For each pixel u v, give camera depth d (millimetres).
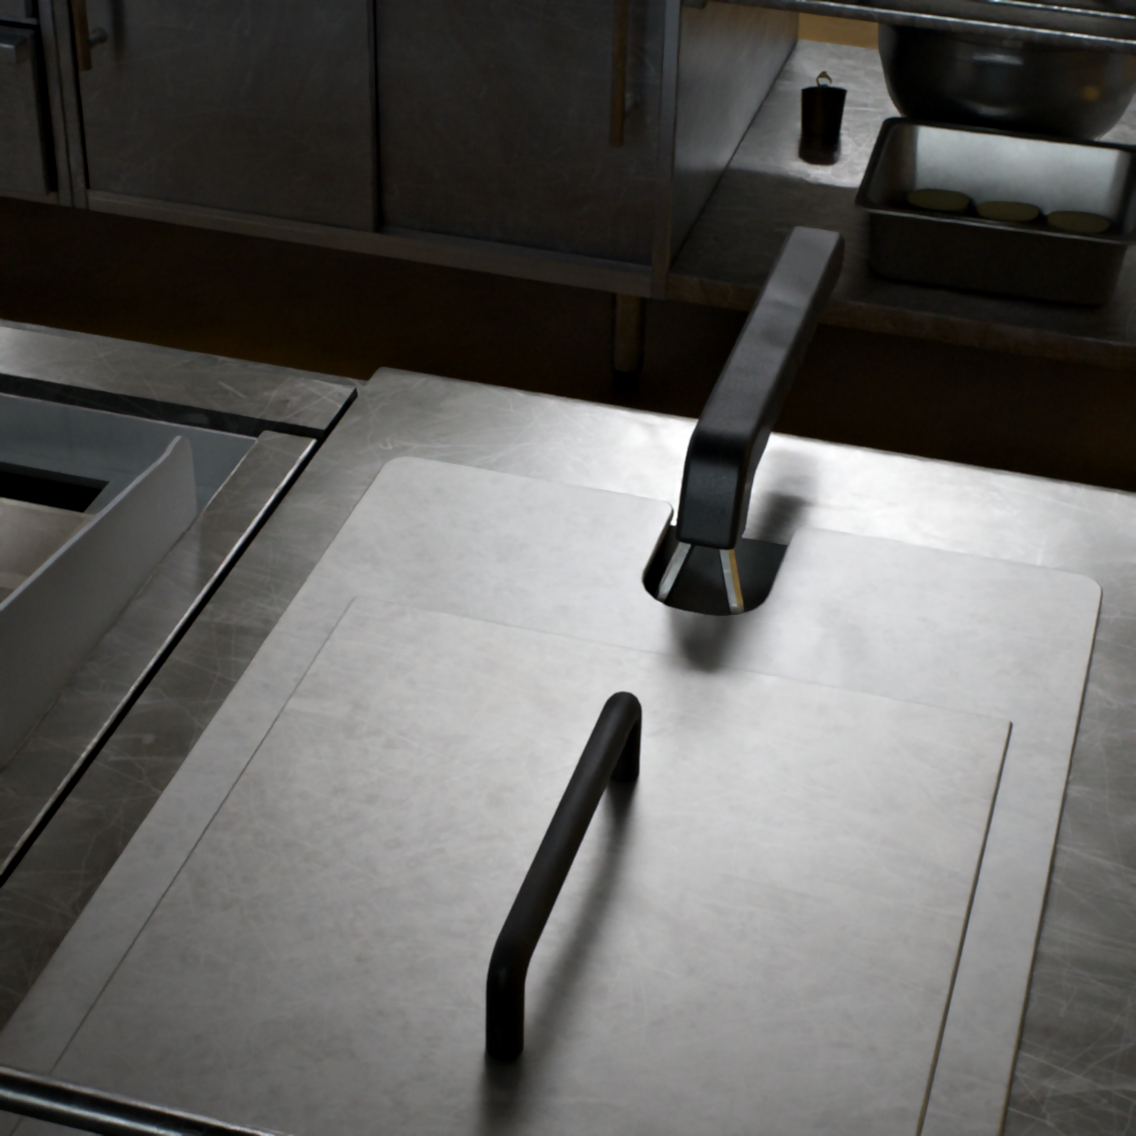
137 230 3273
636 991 817
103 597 986
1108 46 2483
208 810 893
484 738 928
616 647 979
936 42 2865
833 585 1023
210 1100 772
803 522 1075
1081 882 881
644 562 1034
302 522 1066
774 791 906
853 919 849
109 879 861
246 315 3082
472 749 923
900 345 3056
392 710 942
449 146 2801
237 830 881
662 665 970
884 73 3007
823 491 1097
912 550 1046
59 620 948
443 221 2859
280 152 2843
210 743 926
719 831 886
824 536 1054
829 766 919
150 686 966
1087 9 2541
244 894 852
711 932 842
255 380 1168
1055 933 859
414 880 861
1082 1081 800
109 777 918
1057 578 1031
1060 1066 805
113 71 2847
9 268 3173
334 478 1097
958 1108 779
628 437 1132
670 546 1068
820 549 1046
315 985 816
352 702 945
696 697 953
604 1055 792
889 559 1040
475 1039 797
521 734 931
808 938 840
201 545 1050
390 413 1145
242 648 988
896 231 2724
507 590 1015
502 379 2962
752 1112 773
